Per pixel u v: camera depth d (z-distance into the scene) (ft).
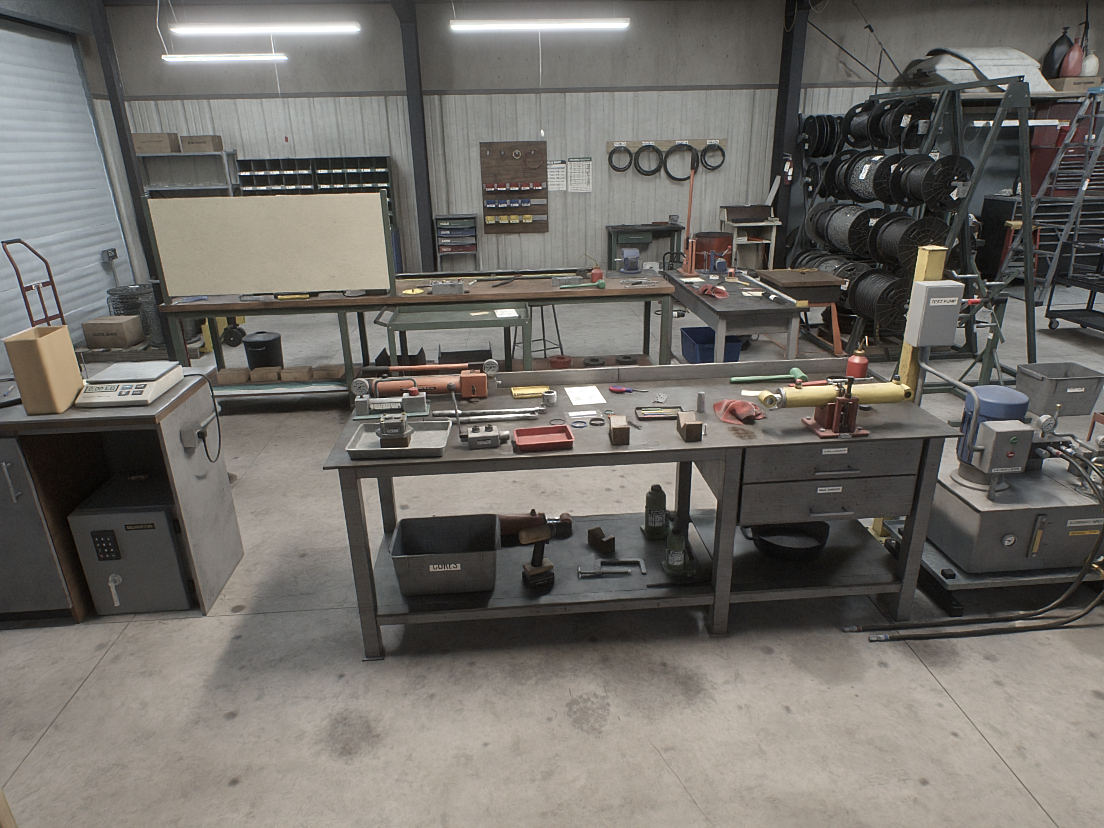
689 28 27.748
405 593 9.066
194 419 9.761
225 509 10.670
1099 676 8.388
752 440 8.240
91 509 9.484
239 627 9.603
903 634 9.076
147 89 27.157
